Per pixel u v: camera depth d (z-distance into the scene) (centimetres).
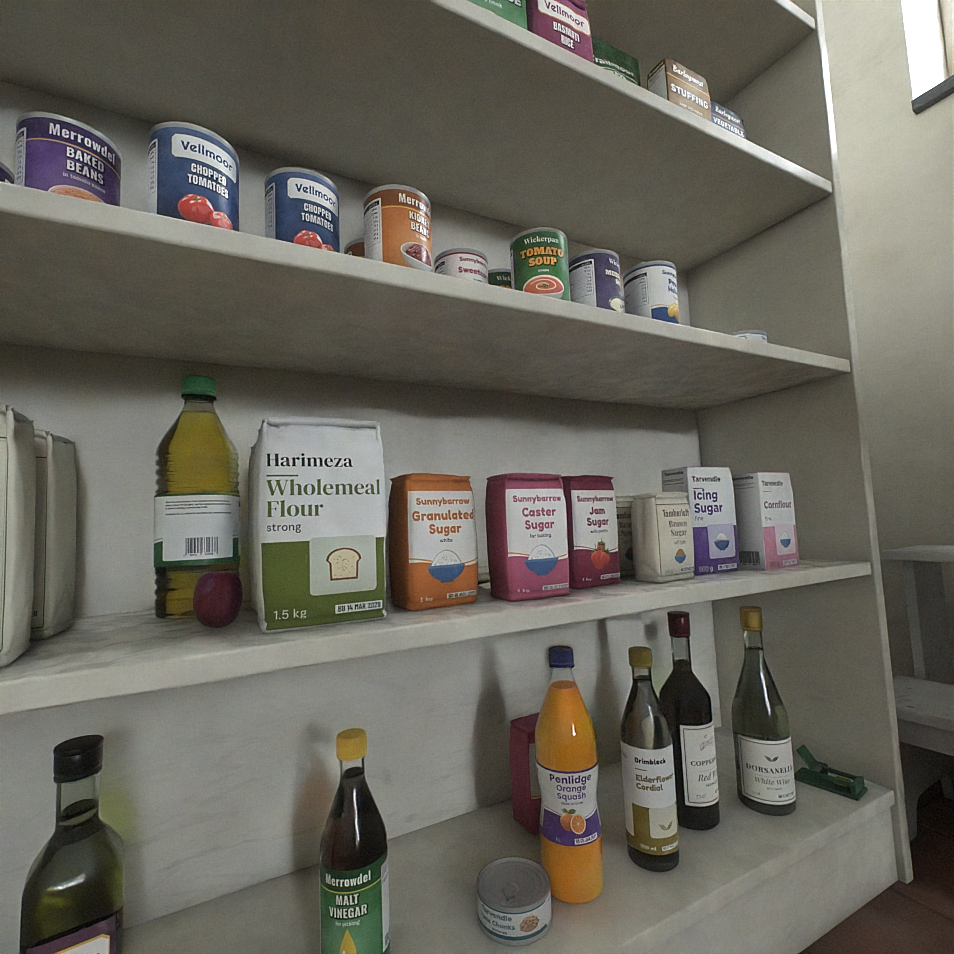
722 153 78.6
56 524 48.3
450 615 50.5
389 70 61.9
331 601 47.3
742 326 104.7
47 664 37.4
